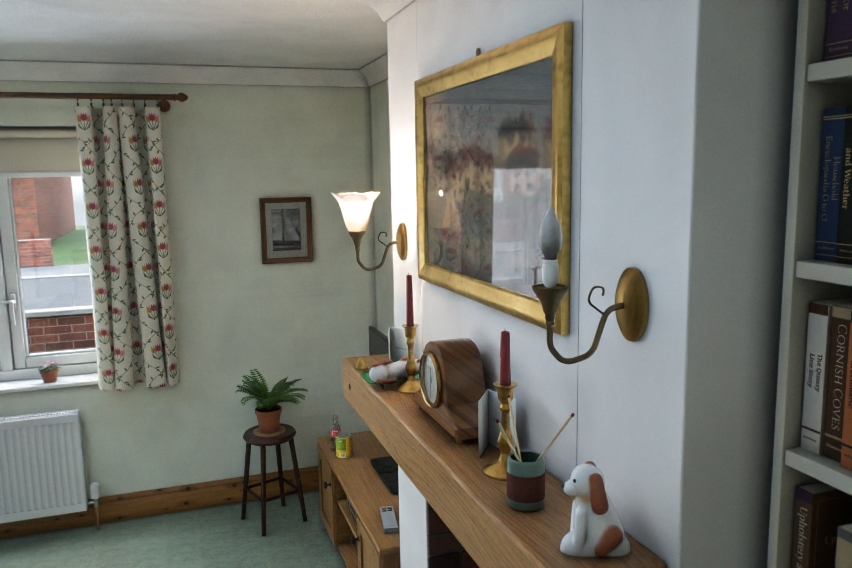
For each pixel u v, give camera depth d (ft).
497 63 5.091
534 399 5.025
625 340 3.947
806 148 3.361
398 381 7.029
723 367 3.560
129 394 12.902
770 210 3.521
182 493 13.391
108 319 12.071
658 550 3.790
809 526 3.542
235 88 12.769
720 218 3.433
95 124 11.759
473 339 6.005
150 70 12.167
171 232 12.757
